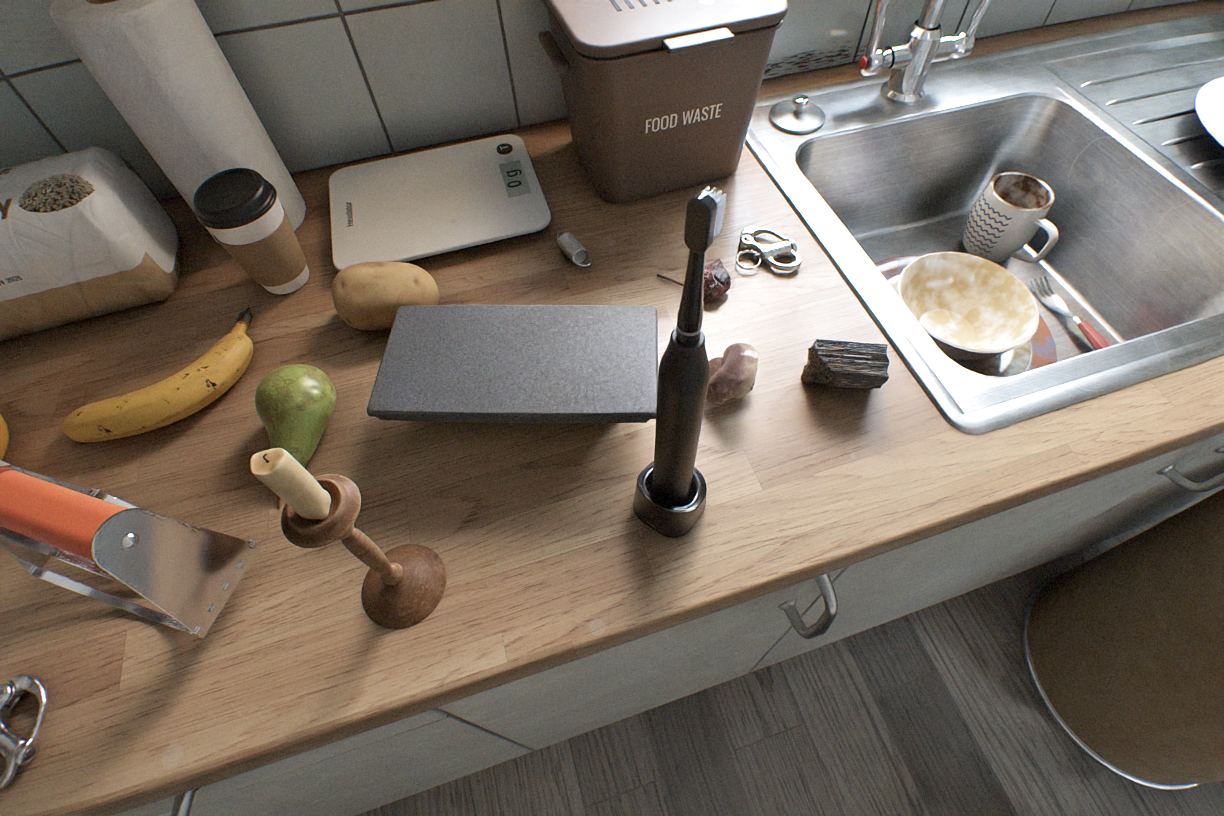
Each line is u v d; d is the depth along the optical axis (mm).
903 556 625
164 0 451
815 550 430
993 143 798
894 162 770
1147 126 717
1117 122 711
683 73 535
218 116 519
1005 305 713
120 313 572
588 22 510
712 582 419
